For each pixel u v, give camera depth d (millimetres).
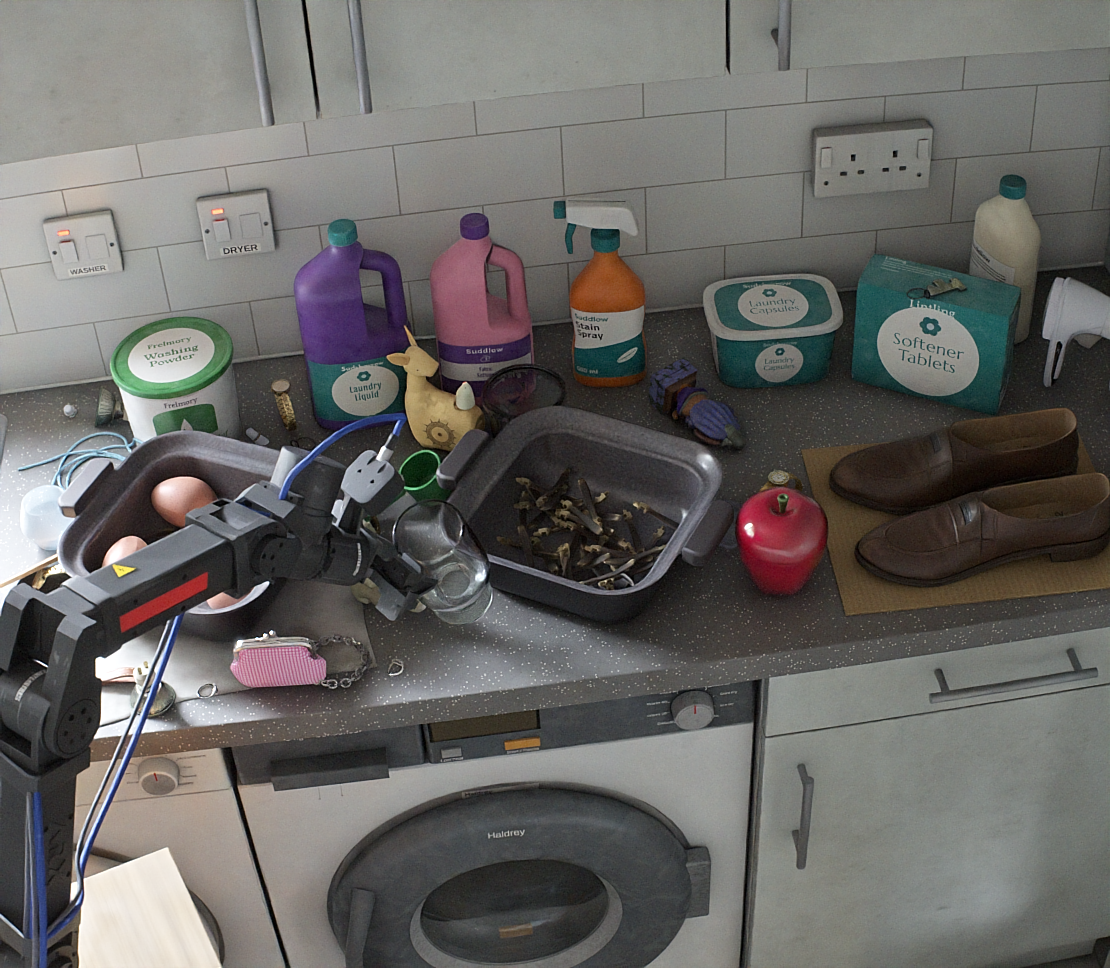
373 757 2008
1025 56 2158
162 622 1498
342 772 1998
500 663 1909
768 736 2058
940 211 2301
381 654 1926
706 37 1731
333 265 2053
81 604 1422
